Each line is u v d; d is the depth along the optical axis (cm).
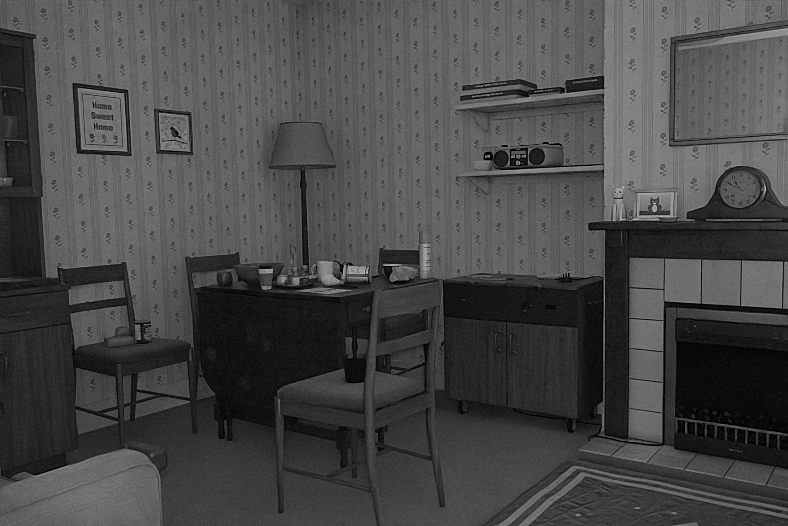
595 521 248.9
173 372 405.7
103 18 364.0
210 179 422.5
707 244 294.6
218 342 334.2
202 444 340.5
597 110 364.0
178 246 405.6
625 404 318.9
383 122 441.6
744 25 290.9
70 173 352.5
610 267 317.8
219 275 340.1
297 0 462.1
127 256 379.5
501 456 316.0
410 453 272.7
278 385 313.5
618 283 316.3
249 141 446.1
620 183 325.2
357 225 459.9
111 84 368.8
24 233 320.7
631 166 321.7
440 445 332.0
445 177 419.1
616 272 316.4
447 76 412.8
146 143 386.6
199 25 412.4
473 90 375.5
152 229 391.4
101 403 369.3
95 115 361.1
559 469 296.5
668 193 305.7
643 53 314.7
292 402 254.7
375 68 441.7
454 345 370.6
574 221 375.8
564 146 375.6
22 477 179.2
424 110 423.6
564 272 381.3
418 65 423.6
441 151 419.2
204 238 420.3
